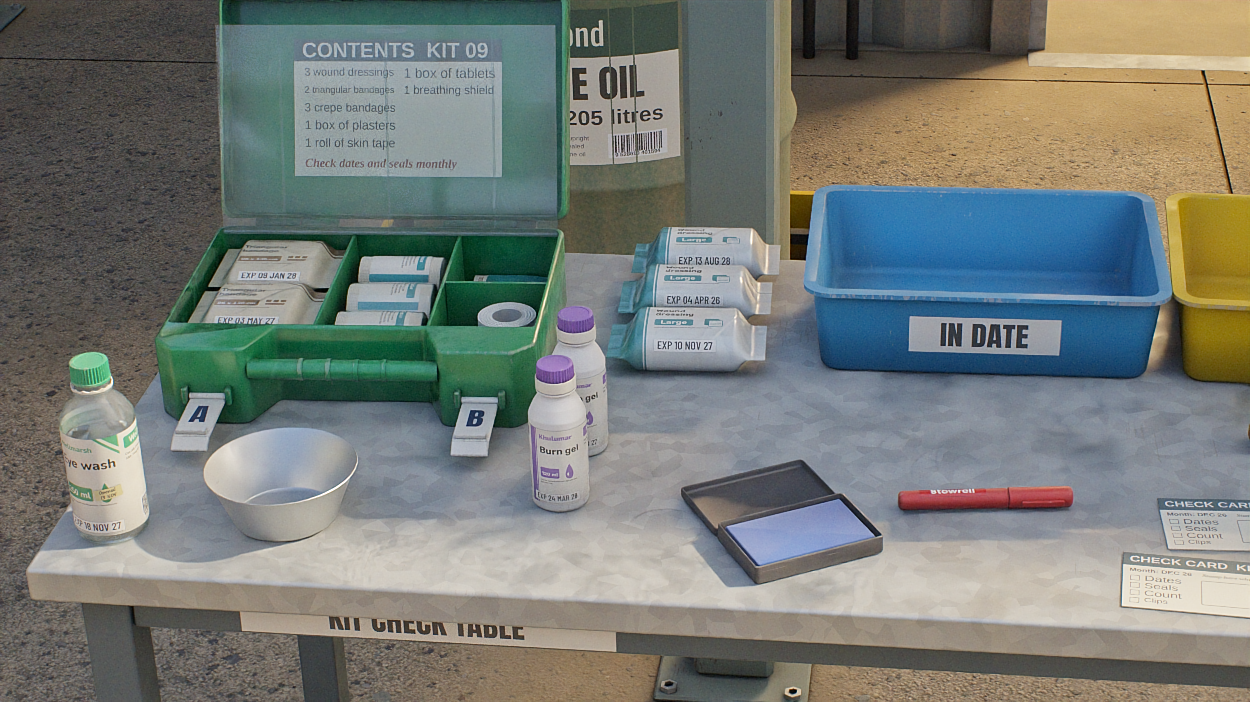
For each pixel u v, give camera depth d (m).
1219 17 4.993
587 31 3.051
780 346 2.099
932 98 4.634
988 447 1.927
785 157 3.353
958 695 2.860
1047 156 4.354
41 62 4.971
